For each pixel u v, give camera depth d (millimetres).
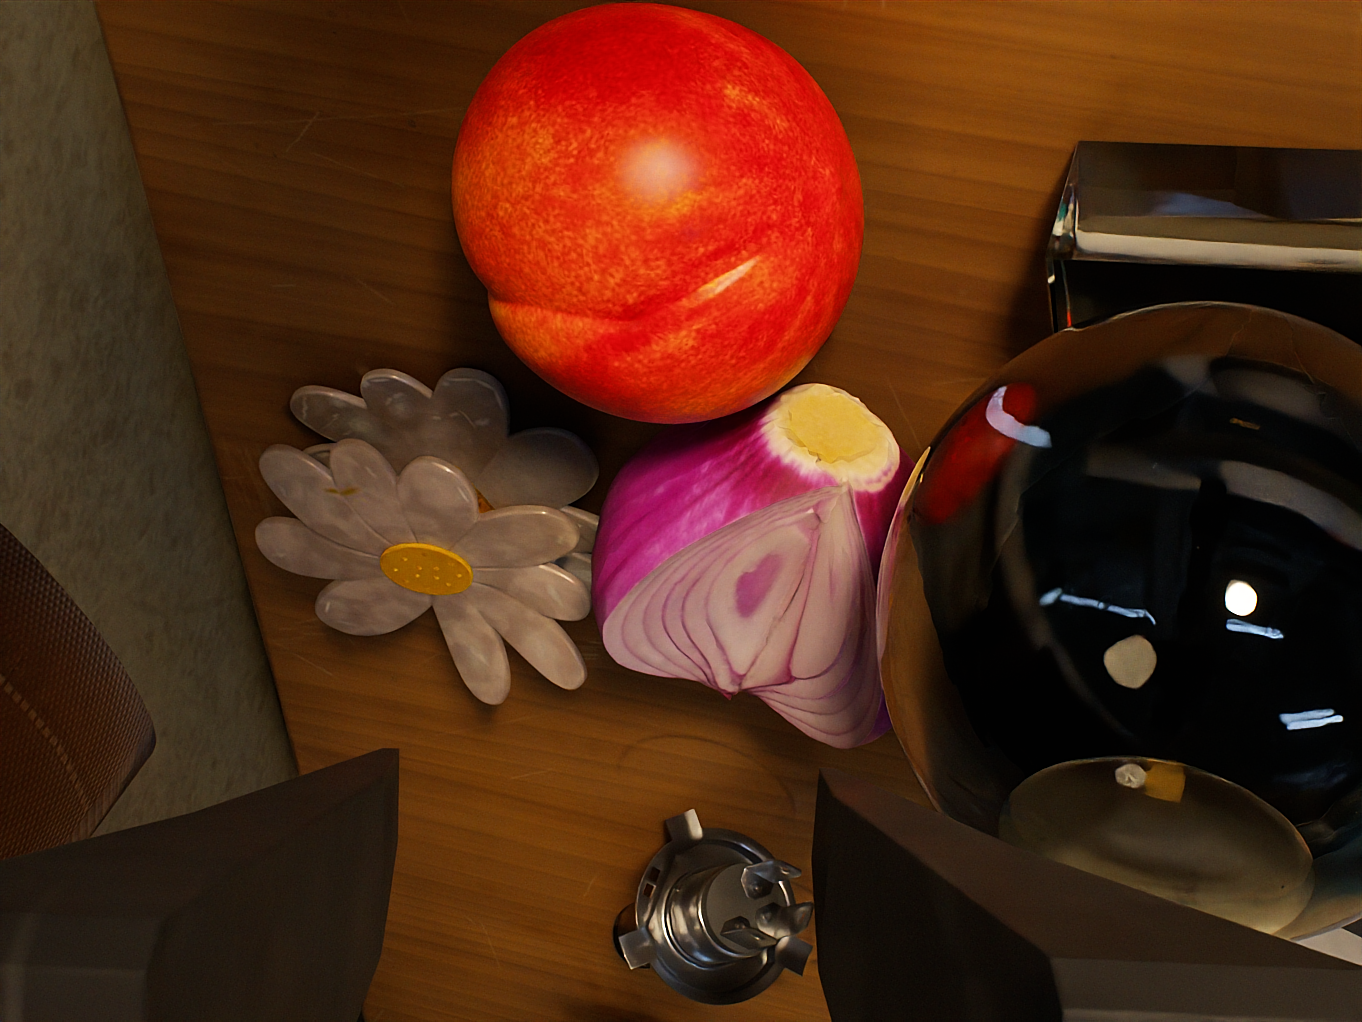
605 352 389
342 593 532
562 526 494
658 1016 690
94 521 561
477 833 644
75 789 315
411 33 440
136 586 590
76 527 552
